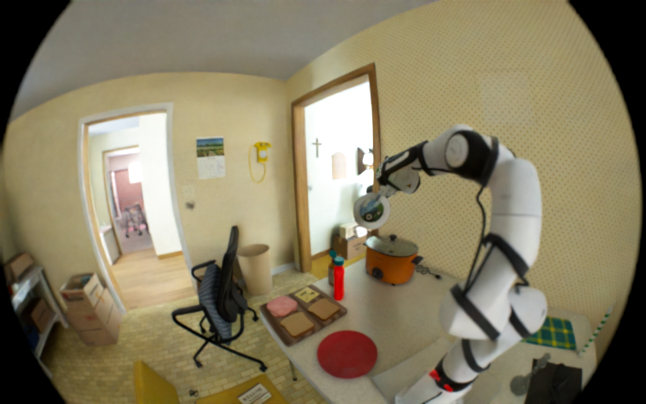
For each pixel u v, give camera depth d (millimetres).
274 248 2223
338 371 417
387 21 824
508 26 292
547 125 354
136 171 4527
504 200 218
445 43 622
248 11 708
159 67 991
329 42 1179
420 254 1037
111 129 1801
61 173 570
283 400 491
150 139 2067
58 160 516
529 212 176
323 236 2691
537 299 155
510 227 202
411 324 591
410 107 924
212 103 1505
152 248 2763
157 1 323
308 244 2273
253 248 1994
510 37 322
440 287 779
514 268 178
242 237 1950
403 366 408
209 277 961
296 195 2083
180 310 704
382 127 1110
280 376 919
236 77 1580
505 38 348
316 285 913
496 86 509
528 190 180
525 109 427
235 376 865
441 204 896
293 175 2067
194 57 1064
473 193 741
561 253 349
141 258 2322
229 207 1816
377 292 823
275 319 652
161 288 1697
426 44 708
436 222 933
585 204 233
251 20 807
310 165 2361
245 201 1917
